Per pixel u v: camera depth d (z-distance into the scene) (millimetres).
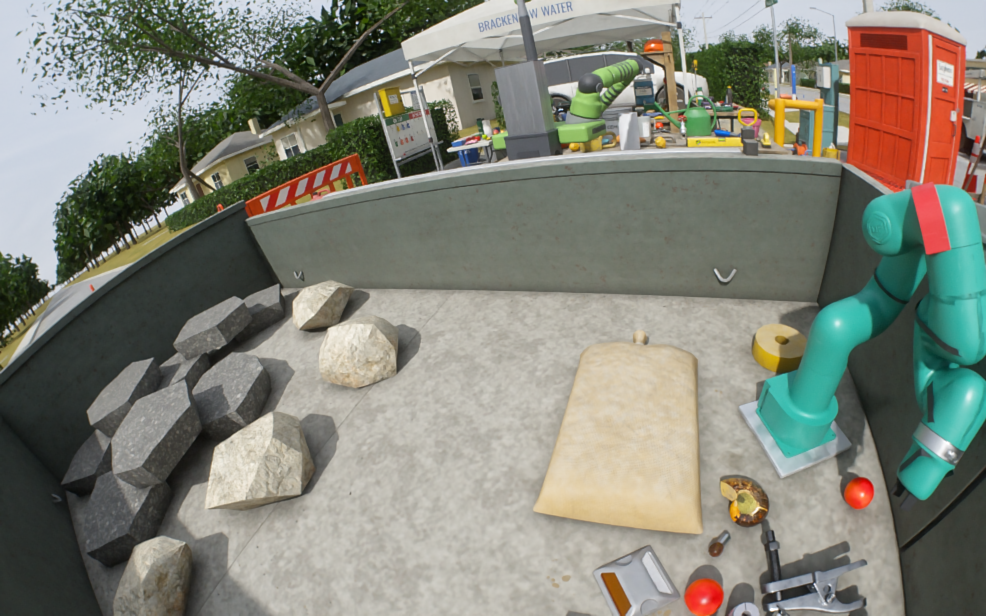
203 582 502
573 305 1119
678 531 492
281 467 667
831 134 3994
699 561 455
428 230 1240
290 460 687
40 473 584
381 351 964
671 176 860
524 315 1126
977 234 185
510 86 1491
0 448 411
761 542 445
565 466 576
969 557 168
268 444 666
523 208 1069
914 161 2419
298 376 1083
